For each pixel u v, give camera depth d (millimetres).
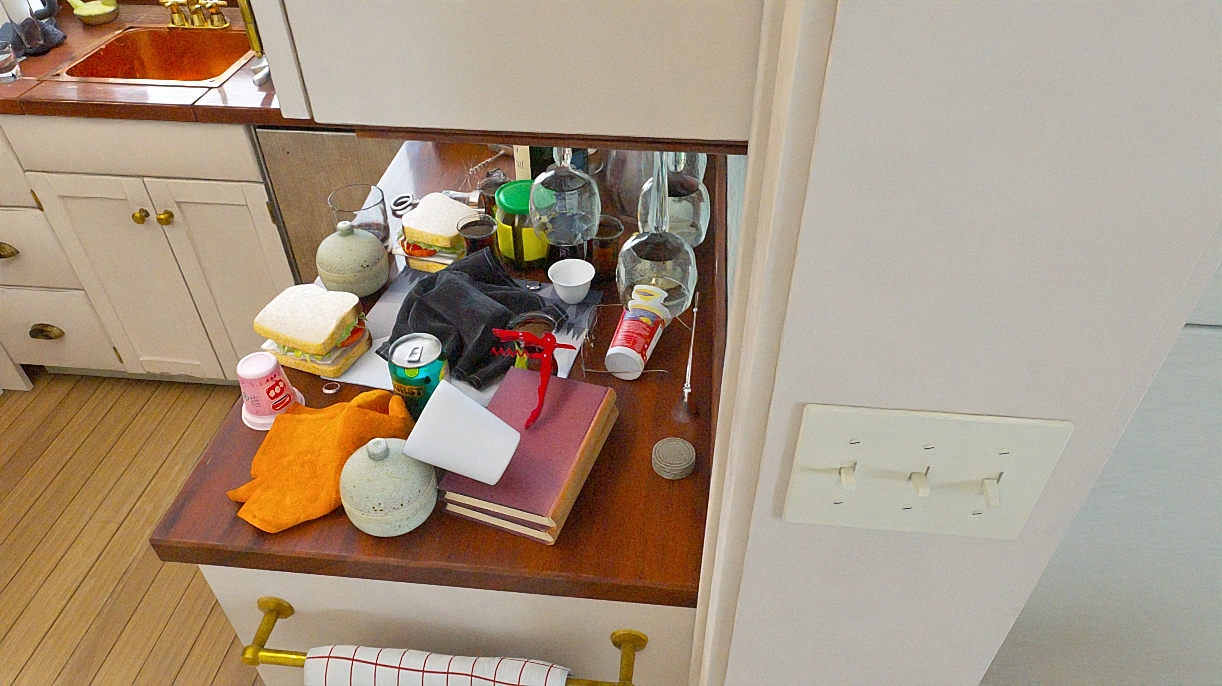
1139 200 404
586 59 491
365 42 499
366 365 1083
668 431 995
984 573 606
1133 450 788
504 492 862
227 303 2100
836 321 471
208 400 2360
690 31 474
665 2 465
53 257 2049
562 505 855
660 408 1025
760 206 506
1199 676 1021
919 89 380
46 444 2233
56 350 2266
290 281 2019
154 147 1811
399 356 934
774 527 597
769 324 485
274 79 523
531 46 490
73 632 1805
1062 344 465
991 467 527
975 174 404
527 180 1234
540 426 932
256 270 2020
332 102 527
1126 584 919
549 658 958
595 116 514
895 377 493
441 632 945
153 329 2188
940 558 600
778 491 571
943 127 391
